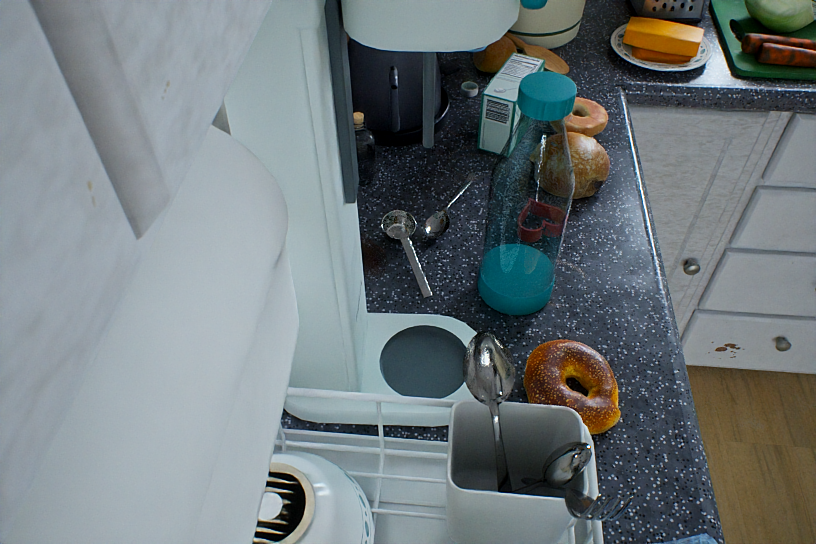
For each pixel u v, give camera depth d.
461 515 0.493
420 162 0.930
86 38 0.111
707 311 1.489
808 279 1.363
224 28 0.165
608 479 0.614
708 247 1.351
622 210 0.859
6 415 0.092
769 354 1.559
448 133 0.975
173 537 0.199
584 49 1.130
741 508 1.519
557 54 1.120
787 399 1.708
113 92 0.119
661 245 1.339
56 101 0.099
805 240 1.285
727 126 1.114
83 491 0.176
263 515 0.500
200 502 0.220
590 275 0.784
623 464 0.624
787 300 1.415
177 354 0.215
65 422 0.182
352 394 0.536
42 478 0.172
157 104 0.131
